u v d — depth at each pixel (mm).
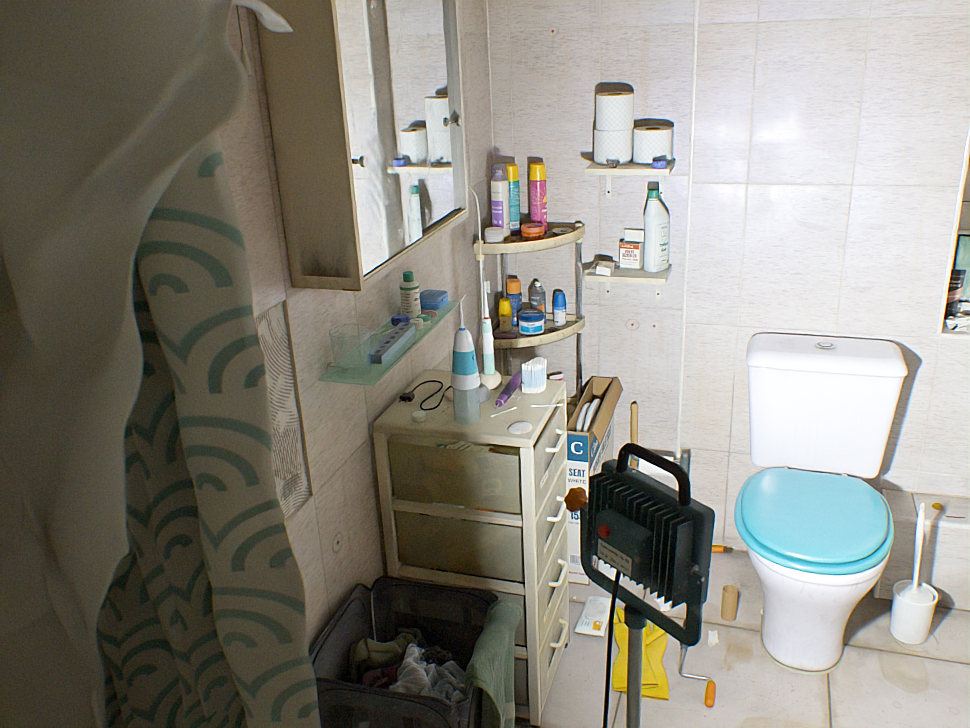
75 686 698
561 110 2658
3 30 477
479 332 2782
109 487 586
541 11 2570
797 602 2184
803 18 2264
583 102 2629
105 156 488
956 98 2225
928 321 2446
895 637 2462
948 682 2300
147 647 838
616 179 2685
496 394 2136
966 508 2546
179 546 755
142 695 849
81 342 544
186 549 762
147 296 635
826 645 2317
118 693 845
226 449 674
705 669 2386
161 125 509
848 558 2067
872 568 2096
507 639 1826
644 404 2936
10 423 580
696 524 1055
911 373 2513
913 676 2326
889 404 2372
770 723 2199
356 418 1972
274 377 1643
